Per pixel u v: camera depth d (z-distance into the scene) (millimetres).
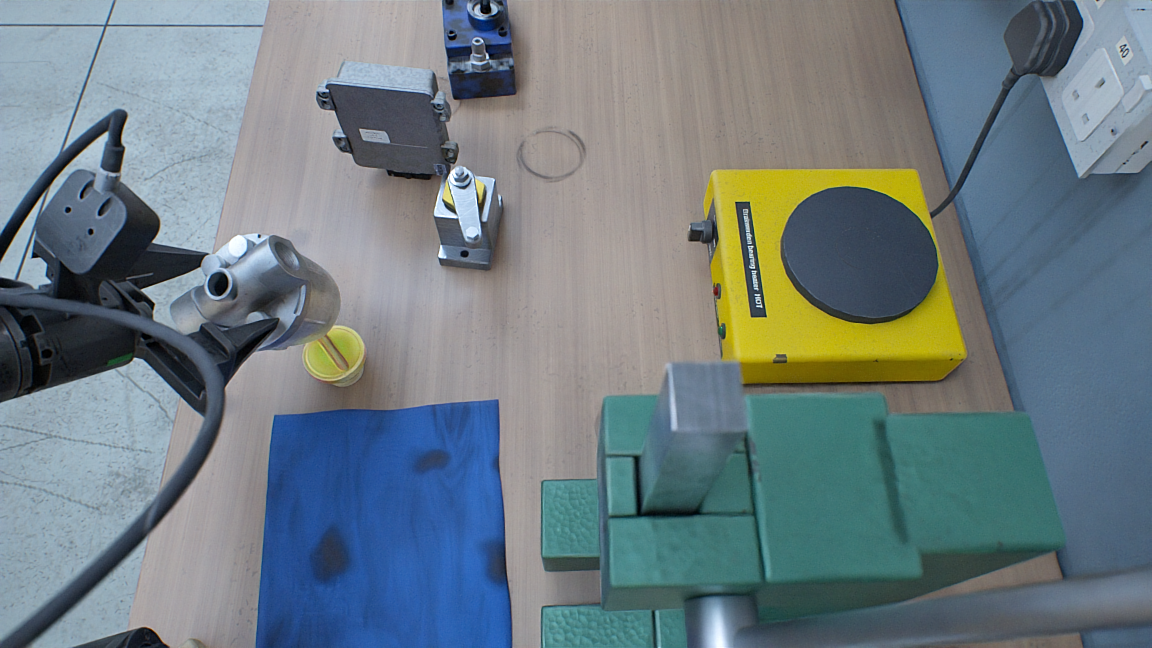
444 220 690
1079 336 610
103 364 452
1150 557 539
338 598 596
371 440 650
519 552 617
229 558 608
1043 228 654
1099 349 588
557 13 892
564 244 750
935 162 811
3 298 365
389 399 672
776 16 901
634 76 852
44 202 1816
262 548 612
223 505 627
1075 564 619
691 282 735
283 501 628
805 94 848
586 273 736
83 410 1591
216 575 602
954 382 697
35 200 419
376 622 589
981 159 749
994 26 724
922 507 310
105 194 407
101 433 1570
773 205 699
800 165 803
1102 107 518
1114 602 188
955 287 742
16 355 404
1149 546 540
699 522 305
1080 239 608
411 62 850
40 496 1509
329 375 639
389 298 717
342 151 735
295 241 742
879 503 310
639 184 785
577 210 769
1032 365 672
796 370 650
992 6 726
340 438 653
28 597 1426
